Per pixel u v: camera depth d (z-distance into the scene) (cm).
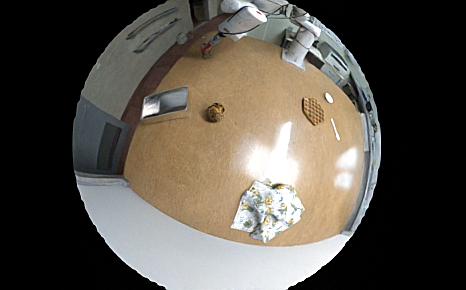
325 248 24.4
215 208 44.9
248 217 43.8
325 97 55.0
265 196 42.6
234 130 50.3
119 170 126.1
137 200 40.0
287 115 51.8
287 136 50.0
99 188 22.7
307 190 45.7
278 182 46.7
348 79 86.4
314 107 51.0
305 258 23.2
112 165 112.4
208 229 43.1
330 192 44.8
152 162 47.8
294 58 54.5
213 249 32.0
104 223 10.6
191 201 45.3
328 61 72.5
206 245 33.4
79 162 32.6
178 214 44.0
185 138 49.7
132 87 130.3
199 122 50.9
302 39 35.5
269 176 47.2
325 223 41.1
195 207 44.9
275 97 53.4
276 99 53.2
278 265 23.2
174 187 46.2
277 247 39.5
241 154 48.7
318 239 38.8
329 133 50.7
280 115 51.7
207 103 52.4
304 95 54.3
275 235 40.7
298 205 44.2
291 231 42.0
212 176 47.2
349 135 50.9
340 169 46.9
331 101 51.9
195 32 178.4
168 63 157.4
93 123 59.9
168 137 49.8
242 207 44.7
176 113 45.7
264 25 101.1
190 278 12.6
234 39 34.1
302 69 57.5
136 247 14.1
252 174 47.3
